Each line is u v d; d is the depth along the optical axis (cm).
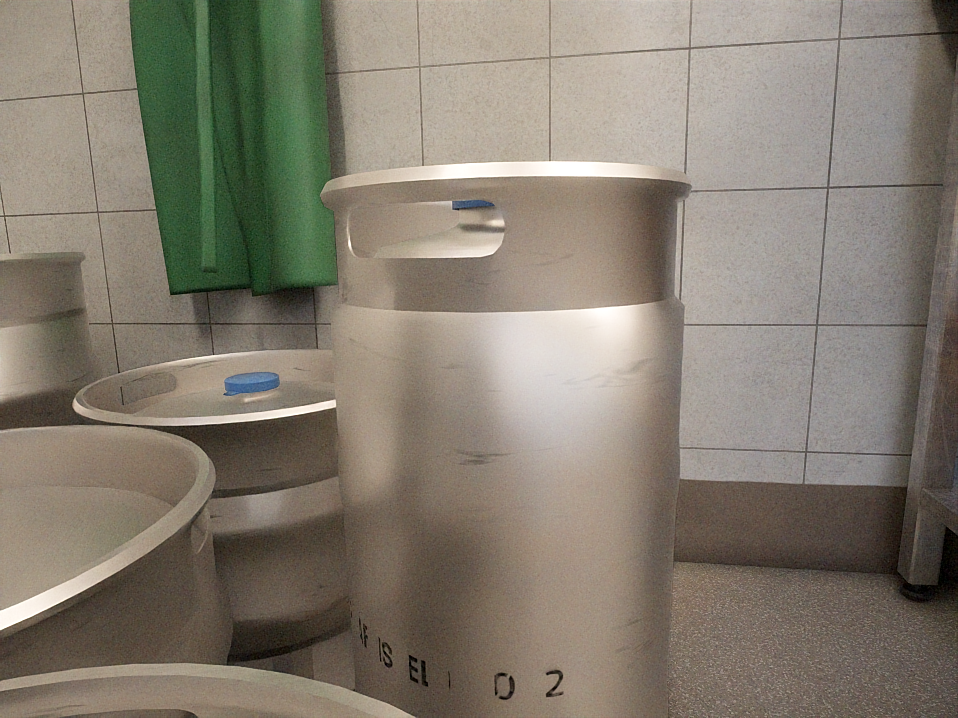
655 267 34.2
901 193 86.0
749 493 97.8
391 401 33.5
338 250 37.4
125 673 24.4
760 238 90.3
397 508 34.5
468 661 34.6
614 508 33.7
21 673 30.0
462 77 93.1
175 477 55.9
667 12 86.7
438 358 31.6
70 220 109.2
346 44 95.1
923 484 85.4
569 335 31.0
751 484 97.4
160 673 24.3
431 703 36.1
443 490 33.0
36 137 107.2
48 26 102.9
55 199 108.9
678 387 37.7
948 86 82.5
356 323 34.5
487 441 31.9
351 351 35.4
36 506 48.5
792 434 94.9
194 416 61.7
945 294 80.5
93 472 59.7
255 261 101.6
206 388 96.2
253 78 94.5
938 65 82.2
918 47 82.2
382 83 95.3
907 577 88.8
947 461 84.2
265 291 99.9
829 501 95.8
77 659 32.4
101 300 111.2
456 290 31.3
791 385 93.5
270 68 86.8
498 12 90.5
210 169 91.1
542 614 33.8
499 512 32.4
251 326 107.0
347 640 73.0
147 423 61.5
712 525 99.8
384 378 33.5
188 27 93.5
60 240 110.3
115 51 101.7
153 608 37.2
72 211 108.7
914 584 89.8
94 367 90.0
